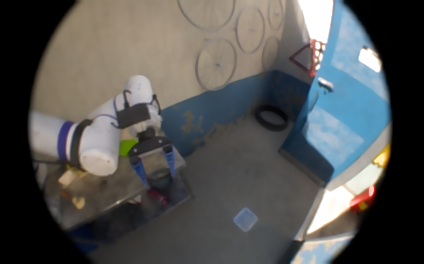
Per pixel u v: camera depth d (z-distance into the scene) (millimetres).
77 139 169
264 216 1031
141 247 747
